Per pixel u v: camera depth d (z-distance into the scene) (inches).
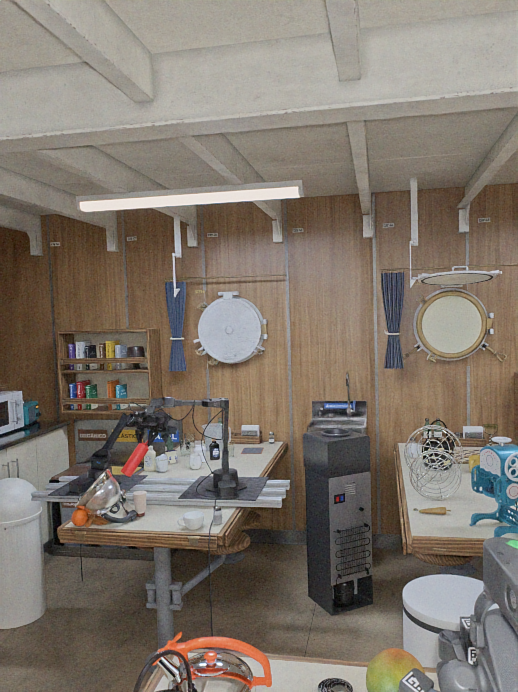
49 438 167.80
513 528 92.34
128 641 120.92
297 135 104.22
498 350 154.48
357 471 129.36
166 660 54.38
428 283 148.52
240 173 114.09
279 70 67.09
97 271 173.93
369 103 63.24
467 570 147.40
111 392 169.09
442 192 154.29
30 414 169.73
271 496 116.17
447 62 63.69
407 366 159.14
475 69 63.21
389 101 62.84
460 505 108.66
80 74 71.57
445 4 60.50
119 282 172.89
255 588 142.35
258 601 135.92
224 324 164.92
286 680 58.82
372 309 159.80
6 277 179.62
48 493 118.54
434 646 74.76
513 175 142.17
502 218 152.01
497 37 62.59
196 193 118.79
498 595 24.39
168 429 145.17
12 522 125.99
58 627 127.23
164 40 66.52
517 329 153.23
